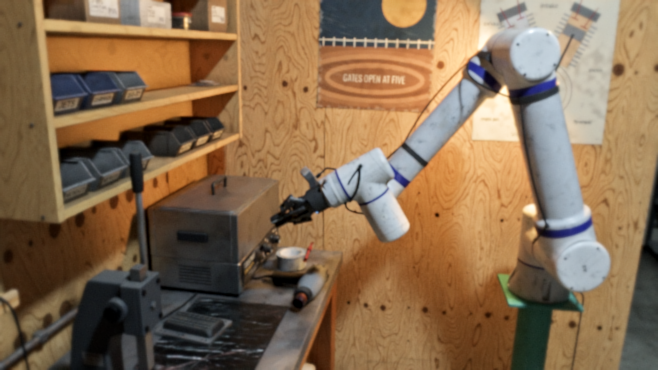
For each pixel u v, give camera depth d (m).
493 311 2.107
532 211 1.663
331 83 2.002
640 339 2.976
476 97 1.504
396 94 1.966
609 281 1.989
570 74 1.835
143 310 1.037
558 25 1.804
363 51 1.950
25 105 0.949
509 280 1.770
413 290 2.149
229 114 1.956
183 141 1.612
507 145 1.937
